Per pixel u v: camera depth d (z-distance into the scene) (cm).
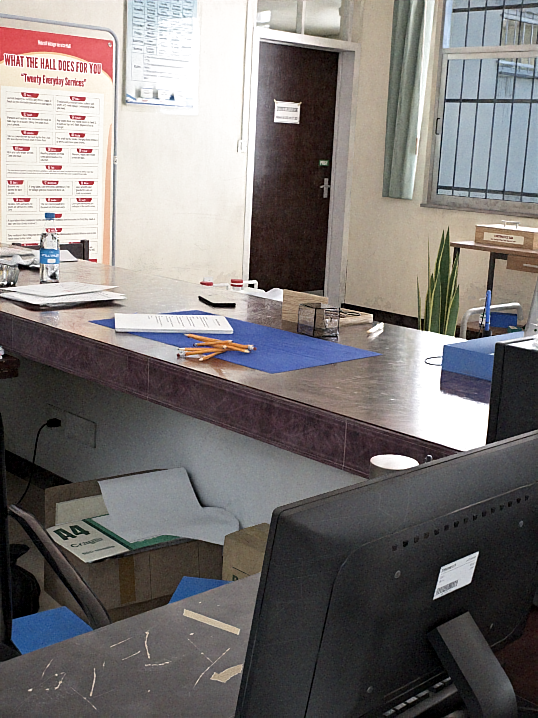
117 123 615.9
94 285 319.9
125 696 110.2
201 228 699.6
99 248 624.9
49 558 176.8
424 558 89.8
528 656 123.4
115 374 238.6
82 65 593.2
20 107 571.4
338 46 757.2
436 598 94.0
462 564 95.1
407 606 90.7
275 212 767.2
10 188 576.5
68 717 105.7
